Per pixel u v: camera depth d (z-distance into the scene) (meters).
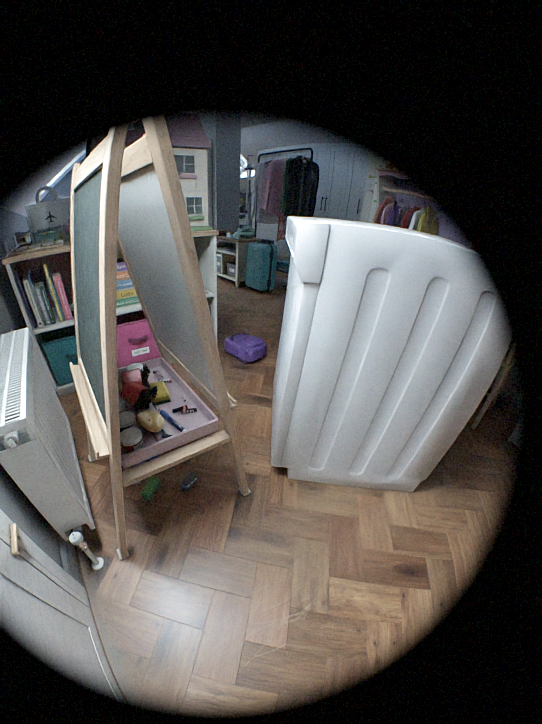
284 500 0.997
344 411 0.822
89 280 0.518
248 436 1.264
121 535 0.748
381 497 0.995
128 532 0.900
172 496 1.014
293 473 1.047
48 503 0.627
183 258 0.430
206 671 0.596
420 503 0.963
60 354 1.395
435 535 0.857
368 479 0.997
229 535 0.894
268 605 0.724
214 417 0.753
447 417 0.760
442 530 0.869
